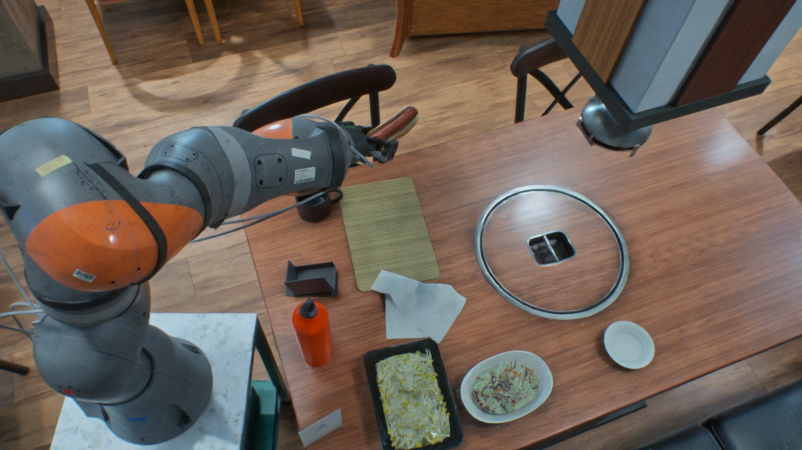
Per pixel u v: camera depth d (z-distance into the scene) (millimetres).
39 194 610
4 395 1996
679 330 1409
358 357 1346
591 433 1994
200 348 1371
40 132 642
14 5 2522
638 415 2032
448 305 1400
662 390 1329
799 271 1508
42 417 1962
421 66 2926
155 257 670
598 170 1664
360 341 1367
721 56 818
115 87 2779
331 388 1306
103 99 2736
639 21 813
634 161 1686
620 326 1389
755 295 1467
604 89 913
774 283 1487
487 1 2818
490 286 1455
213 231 2372
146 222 653
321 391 1302
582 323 1410
